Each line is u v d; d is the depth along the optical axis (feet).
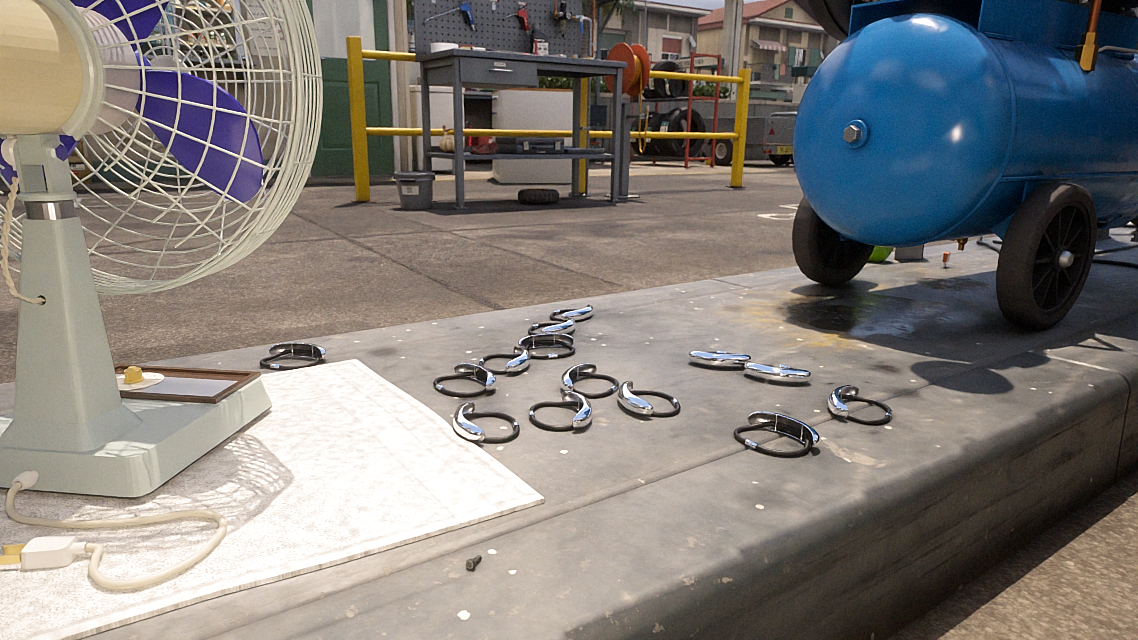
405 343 3.292
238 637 1.376
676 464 2.116
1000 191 3.429
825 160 3.753
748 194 17.675
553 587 1.541
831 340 3.418
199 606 1.460
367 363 2.984
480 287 6.745
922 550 2.153
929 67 3.288
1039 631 2.163
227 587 1.499
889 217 3.564
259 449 2.142
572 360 3.063
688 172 27.069
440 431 2.289
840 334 3.524
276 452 2.124
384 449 2.155
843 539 1.878
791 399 2.649
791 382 2.789
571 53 15.773
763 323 3.708
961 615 2.230
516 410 2.506
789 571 1.757
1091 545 2.625
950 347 3.333
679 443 2.259
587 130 16.227
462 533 1.738
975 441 2.329
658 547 1.696
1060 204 3.407
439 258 8.231
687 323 3.686
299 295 6.350
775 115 41.751
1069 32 3.744
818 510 1.882
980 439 2.347
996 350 3.297
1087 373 3.000
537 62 13.618
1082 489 2.873
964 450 2.275
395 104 22.097
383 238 9.670
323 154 21.336
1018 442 2.432
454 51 12.602
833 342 3.386
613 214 12.954
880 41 3.485
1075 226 3.658
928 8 3.814
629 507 1.874
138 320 5.460
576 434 2.315
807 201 4.407
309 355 3.062
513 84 13.400
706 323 3.691
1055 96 3.450
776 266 8.084
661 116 31.954
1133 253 6.169
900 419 2.484
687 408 2.548
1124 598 2.324
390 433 2.268
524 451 2.187
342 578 1.557
